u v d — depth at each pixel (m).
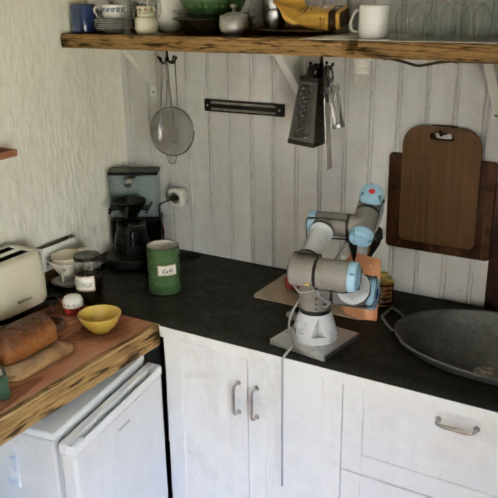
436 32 2.212
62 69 2.594
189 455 2.432
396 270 2.511
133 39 2.414
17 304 2.335
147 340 2.272
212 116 2.702
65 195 2.707
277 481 2.268
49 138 2.595
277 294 2.504
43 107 2.549
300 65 2.461
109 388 2.175
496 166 2.217
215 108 2.666
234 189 2.748
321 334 2.117
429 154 2.300
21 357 2.045
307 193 2.597
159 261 2.475
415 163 2.332
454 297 2.433
